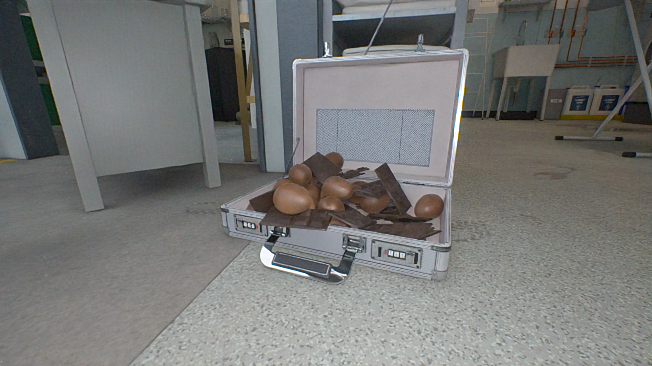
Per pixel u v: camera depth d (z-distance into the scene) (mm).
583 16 3567
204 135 893
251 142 1944
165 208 776
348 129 826
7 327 373
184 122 873
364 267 499
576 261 512
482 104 4100
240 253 547
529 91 3812
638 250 547
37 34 623
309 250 537
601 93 3526
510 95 3991
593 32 3591
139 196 874
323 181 723
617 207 760
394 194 684
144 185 986
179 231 640
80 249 566
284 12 952
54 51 645
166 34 794
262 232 570
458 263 509
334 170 738
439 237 574
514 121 3460
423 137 750
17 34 1353
